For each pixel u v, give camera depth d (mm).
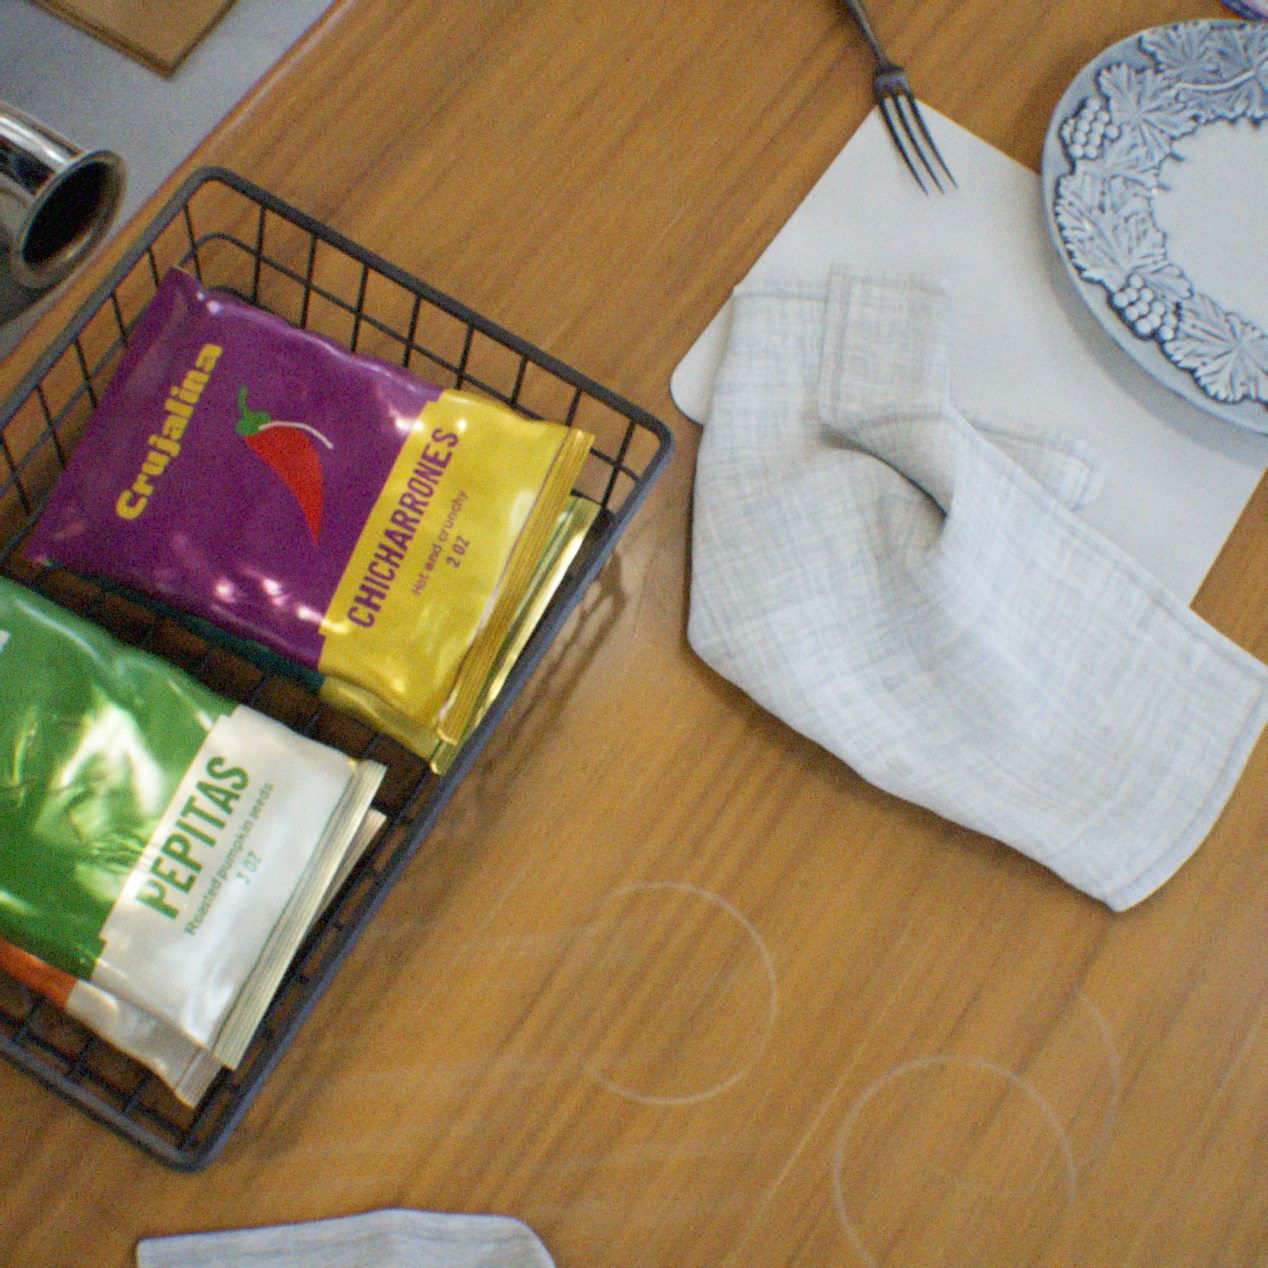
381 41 923
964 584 821
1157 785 835
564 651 828
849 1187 765
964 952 804
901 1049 787
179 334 798
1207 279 917
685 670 832
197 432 782
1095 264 903
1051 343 908
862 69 951
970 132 946
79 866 709
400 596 768
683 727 823
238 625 769
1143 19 985
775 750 825
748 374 874
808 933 799
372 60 918
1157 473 891
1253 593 878
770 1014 786
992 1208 769
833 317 894
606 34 940
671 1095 770
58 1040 747
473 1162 751
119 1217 727
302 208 886
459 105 915
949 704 838
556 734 815
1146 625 860
